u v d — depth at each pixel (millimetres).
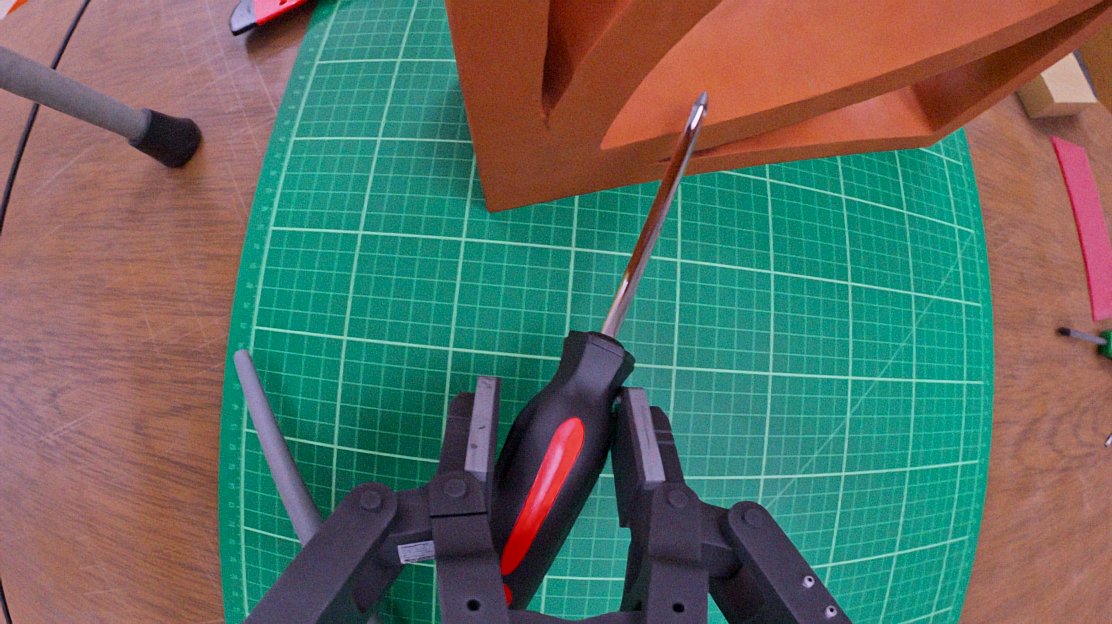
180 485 201
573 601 201
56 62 240
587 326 220
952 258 236
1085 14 86
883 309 228
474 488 105
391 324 216
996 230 245
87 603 182
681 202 231
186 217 222
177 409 207
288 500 170
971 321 231
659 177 227
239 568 194
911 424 220
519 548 126
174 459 203
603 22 110
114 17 242
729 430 216
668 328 221
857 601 204
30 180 220
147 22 241
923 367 225
